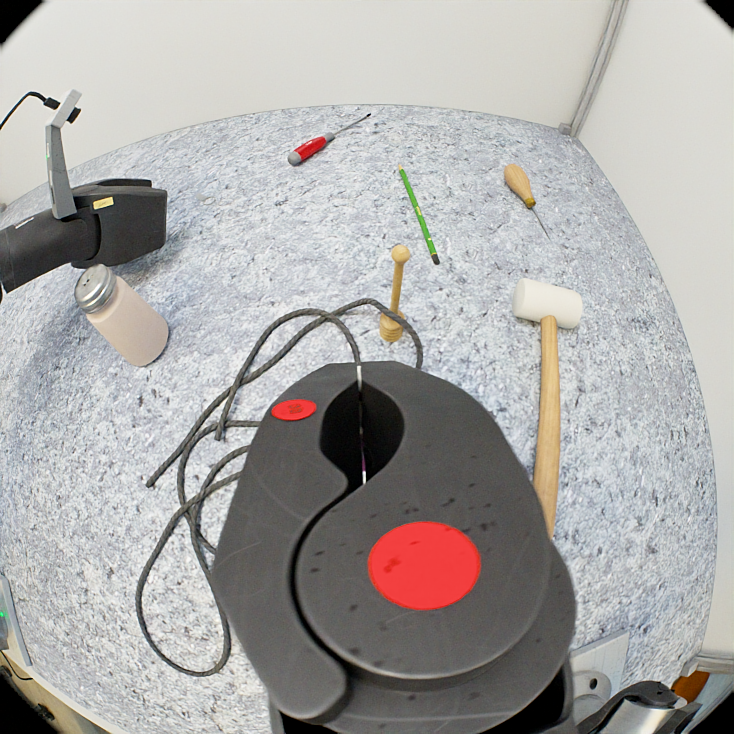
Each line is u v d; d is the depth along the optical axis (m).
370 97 0.478
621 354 0.317
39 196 0.439
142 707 0.149
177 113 0.445
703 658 0.135
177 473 0.255
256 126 0.462
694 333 0.314
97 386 0.286
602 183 0.442
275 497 0.066
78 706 0.113
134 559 0.224
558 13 0.276
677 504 0.250
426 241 0.356
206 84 0.406
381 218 0.374
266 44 0.361
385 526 0.059
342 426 0.112
